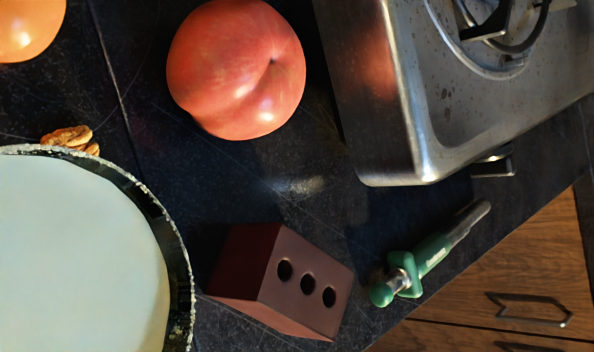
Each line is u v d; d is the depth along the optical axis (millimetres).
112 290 219
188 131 401
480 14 484
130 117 373
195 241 401
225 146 421
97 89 359
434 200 590
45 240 204
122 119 370
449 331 1253
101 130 360
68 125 346
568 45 597
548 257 1056
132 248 225
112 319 219
